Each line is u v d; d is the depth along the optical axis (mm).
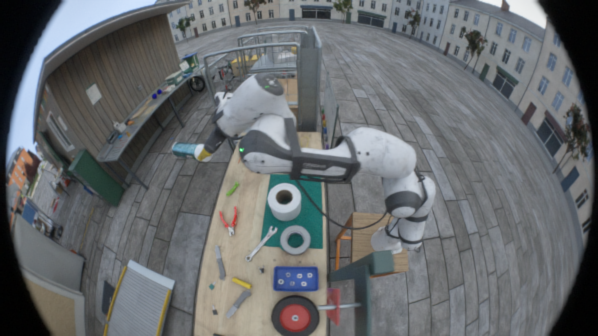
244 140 310
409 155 341
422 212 462
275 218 823
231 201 880
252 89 293
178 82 2310
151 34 1643
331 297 288
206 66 852
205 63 833
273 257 710
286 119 358
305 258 708
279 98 321
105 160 1261
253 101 308
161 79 2408
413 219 501
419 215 480
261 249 731
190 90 3459
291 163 325
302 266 686
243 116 341
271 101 316
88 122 983
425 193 406
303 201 878
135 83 1760
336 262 1320
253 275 658
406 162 341
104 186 1436
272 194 783
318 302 588
